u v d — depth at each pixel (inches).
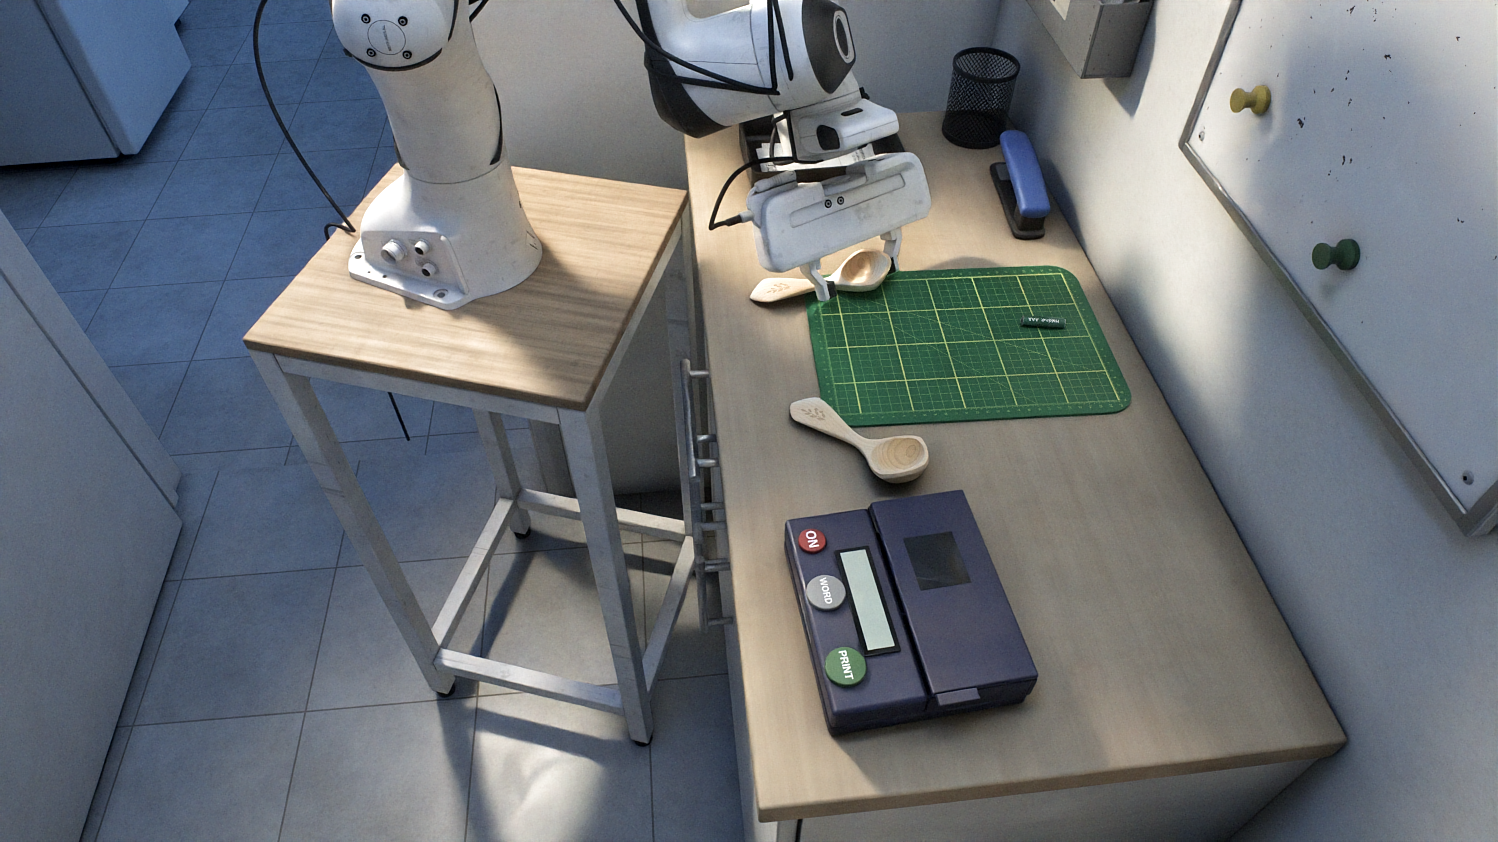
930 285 39.91
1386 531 24.74
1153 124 35.09
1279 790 29.83
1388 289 23.31
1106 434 34.45
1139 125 36.13
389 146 112.20
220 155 111.14
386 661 66.97
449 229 39.45
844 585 28.22
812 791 25.73
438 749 62.65
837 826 27.65
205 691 65.33
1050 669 28.16
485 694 65.31
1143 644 28.70
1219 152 30.10
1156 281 35.84
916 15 49.63
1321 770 28.07
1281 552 29.37
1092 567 30.58
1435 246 21.71
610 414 69.95
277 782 61.06
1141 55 35.52
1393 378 23.38
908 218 39.06
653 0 31.32
